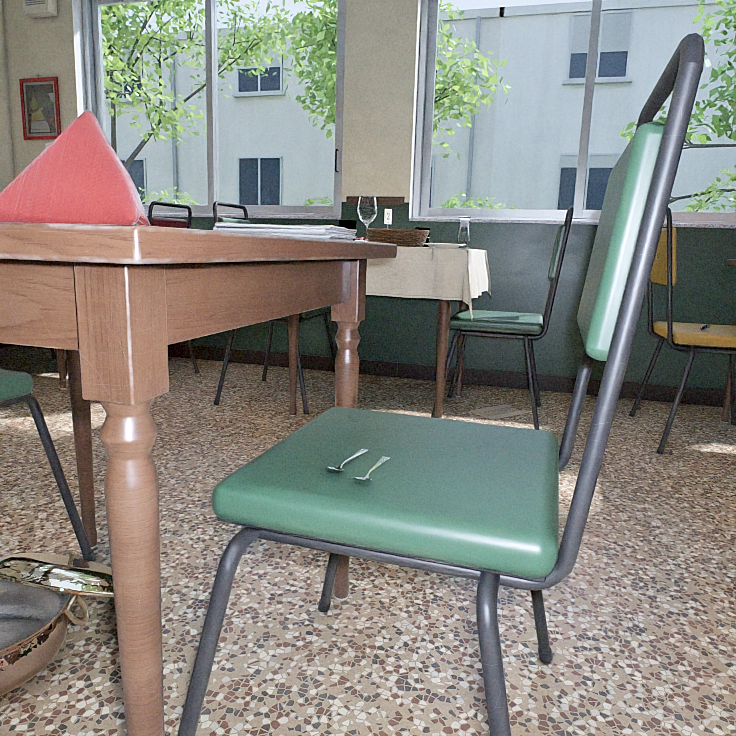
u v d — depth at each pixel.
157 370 0.529
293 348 2.538
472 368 3.341
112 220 0.560
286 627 1.158
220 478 1.886
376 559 0.657
